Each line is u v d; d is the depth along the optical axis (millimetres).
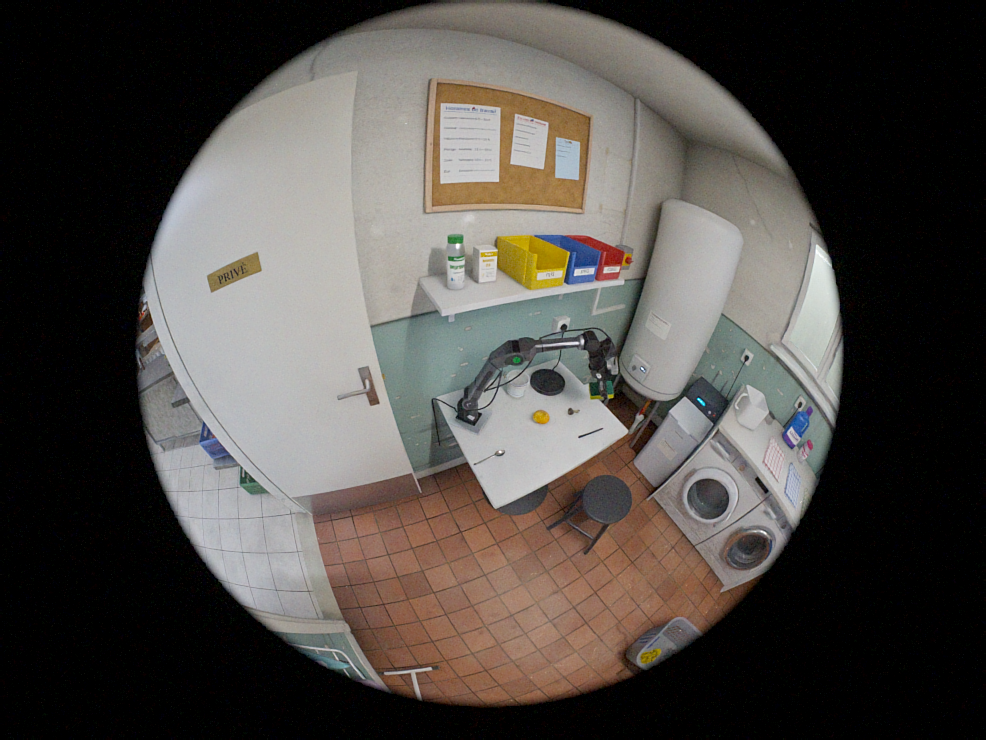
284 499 1120
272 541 983
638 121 801
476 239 926
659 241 1194
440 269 932
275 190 422
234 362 596
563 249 856
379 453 1159
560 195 942
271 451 855
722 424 927
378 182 650
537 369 1459
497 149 728
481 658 656
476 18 258
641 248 1382
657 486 1546
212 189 279
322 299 672
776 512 499
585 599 965
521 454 1038
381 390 959
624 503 1095
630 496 1122
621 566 1113
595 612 874
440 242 871
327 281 651
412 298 946
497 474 961
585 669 501
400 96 487
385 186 669
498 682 486
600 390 974
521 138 729
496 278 921
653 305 1322
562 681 444
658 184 1138
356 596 890
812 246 442
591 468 1743
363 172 607
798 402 712
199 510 784
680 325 1201
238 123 200
